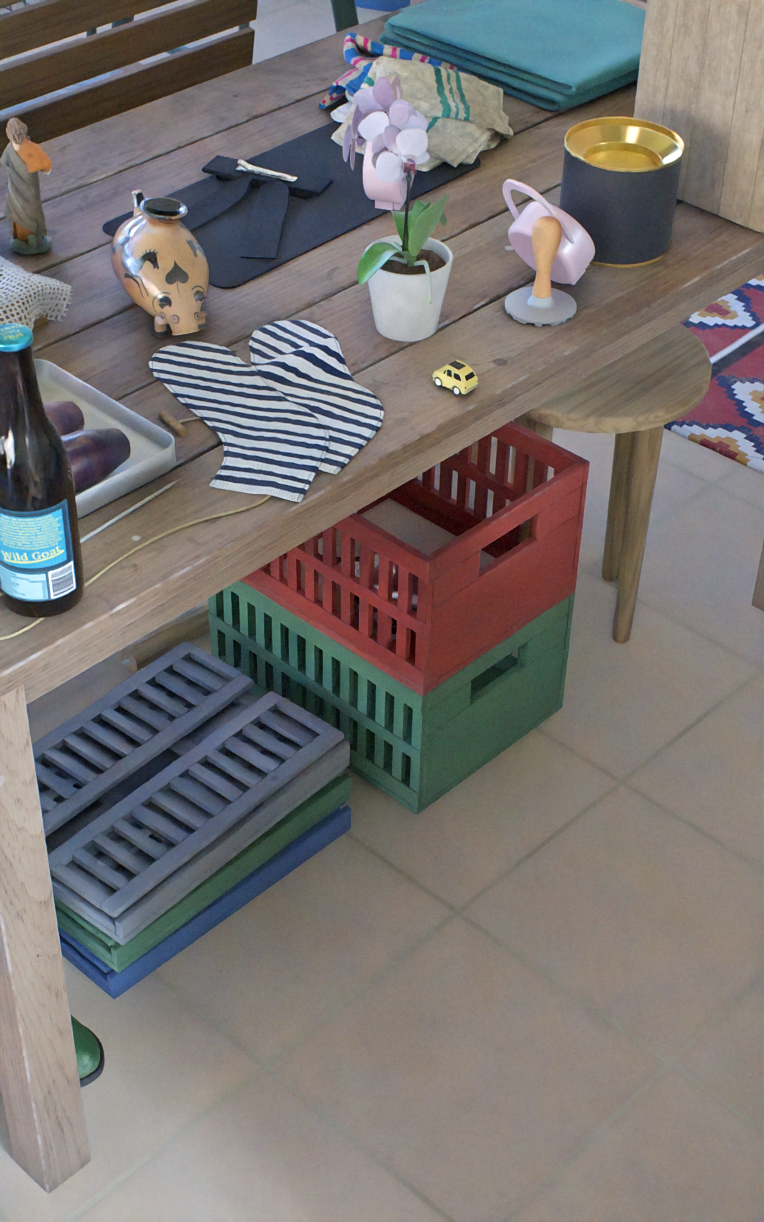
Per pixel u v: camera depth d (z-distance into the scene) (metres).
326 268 2.016
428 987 2.202
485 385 1.839
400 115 1.770
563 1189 1.992
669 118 2.115
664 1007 2.186
